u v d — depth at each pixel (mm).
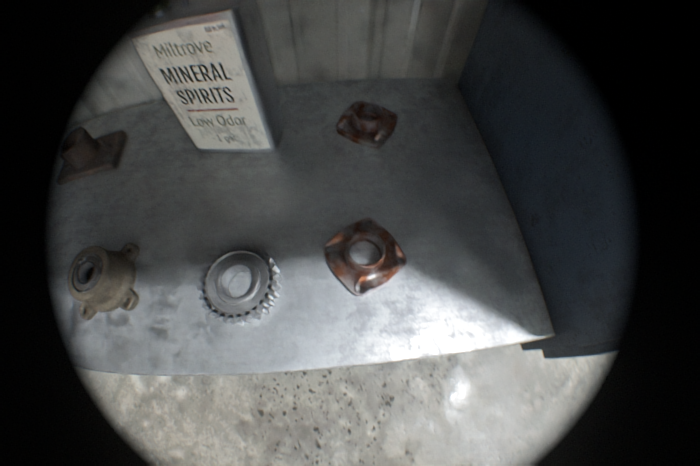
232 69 323
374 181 446
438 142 483
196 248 397
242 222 415
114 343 335
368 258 389
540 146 348
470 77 505
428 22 514
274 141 462
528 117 363
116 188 447
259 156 470
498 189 439
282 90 547
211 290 344
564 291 326
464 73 525
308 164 462
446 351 335
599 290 268
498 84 421
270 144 461
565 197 314
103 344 333
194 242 401
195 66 316
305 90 546
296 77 618
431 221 414
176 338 341
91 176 462
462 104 529
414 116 511
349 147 478
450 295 365
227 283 367
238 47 299
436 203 428
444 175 451
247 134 432
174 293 367
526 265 382
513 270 379
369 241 394
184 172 458
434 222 413
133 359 327
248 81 345
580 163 283
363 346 339
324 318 354
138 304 360
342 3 468
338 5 471
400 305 360
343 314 356
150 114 529
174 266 384
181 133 500
